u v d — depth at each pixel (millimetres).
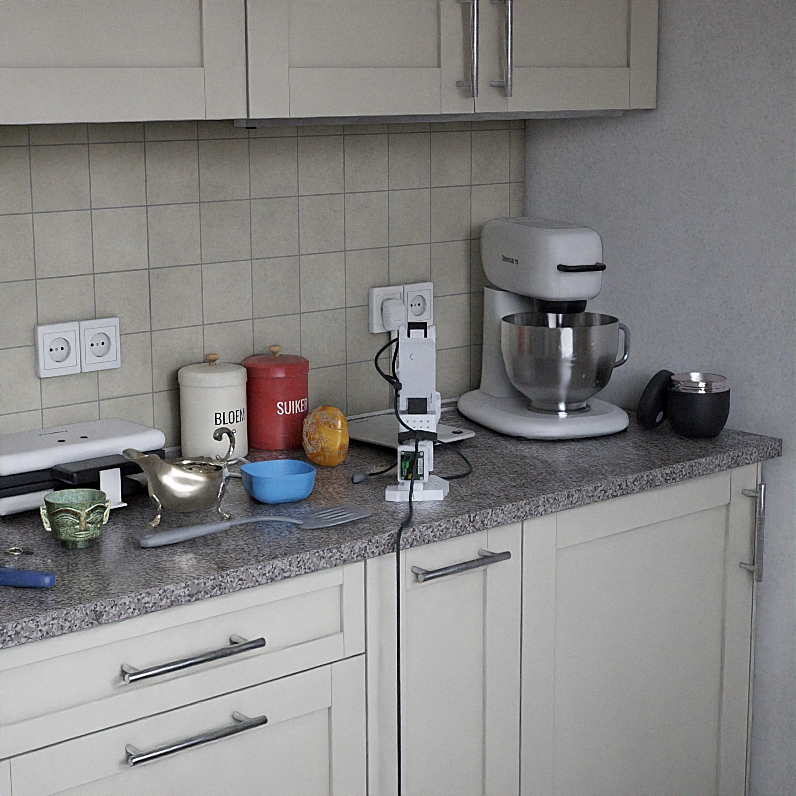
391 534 2197
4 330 2459
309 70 2359
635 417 2922
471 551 2357
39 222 2471
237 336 2739
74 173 2498
